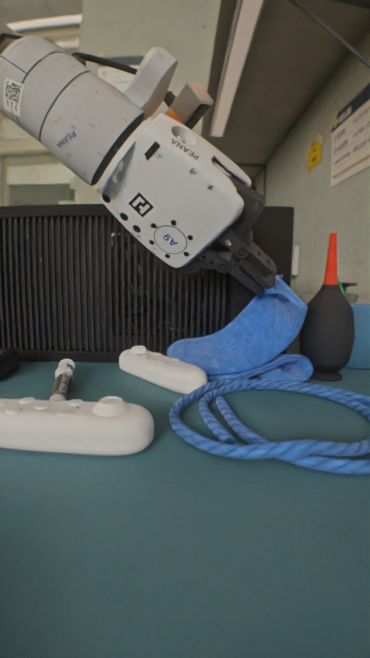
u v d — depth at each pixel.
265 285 0.311
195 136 0.255
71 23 2.321
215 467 0.174
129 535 0.123
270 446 0.171
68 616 0.087
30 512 0.133
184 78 1.353
